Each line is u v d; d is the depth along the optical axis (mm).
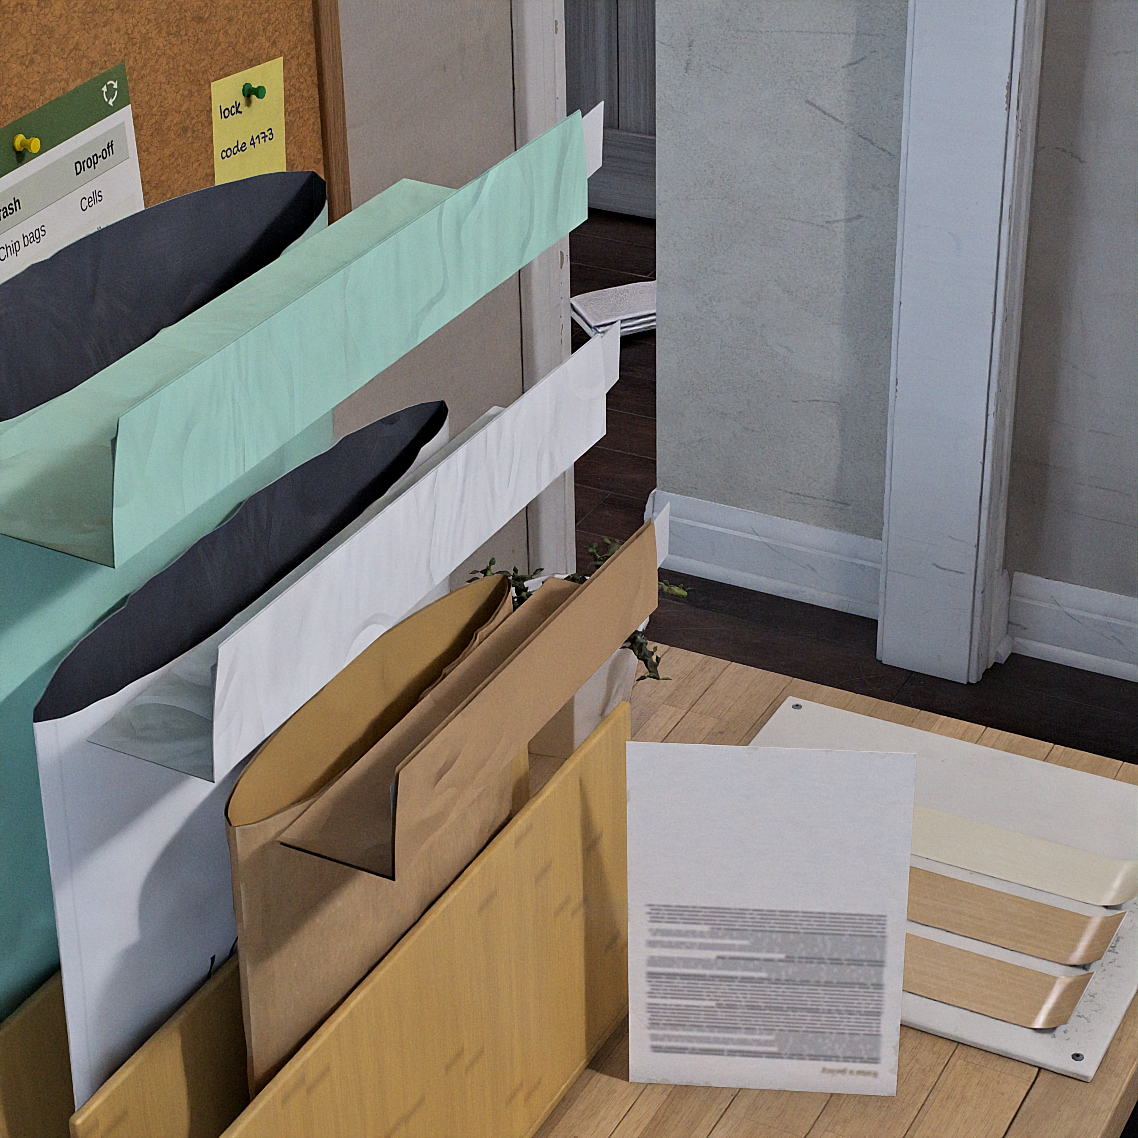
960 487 3191
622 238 4680
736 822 1237
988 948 1410
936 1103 1309
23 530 895
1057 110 3039
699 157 3302
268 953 1046
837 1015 1291
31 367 1112
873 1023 1292
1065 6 2975
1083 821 1513
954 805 1530
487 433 1060
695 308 3412
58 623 1037
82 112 1381
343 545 973
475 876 1159
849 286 3284
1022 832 1505
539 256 1903
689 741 1607
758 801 1230
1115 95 2996
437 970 1145
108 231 1137
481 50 1786
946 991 1377
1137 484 3219
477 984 1188
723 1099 1315
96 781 995
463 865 1171
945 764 1568
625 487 3824
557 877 1245
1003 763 1568
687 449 3525
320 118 1598
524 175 1078
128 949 1046
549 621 1048
